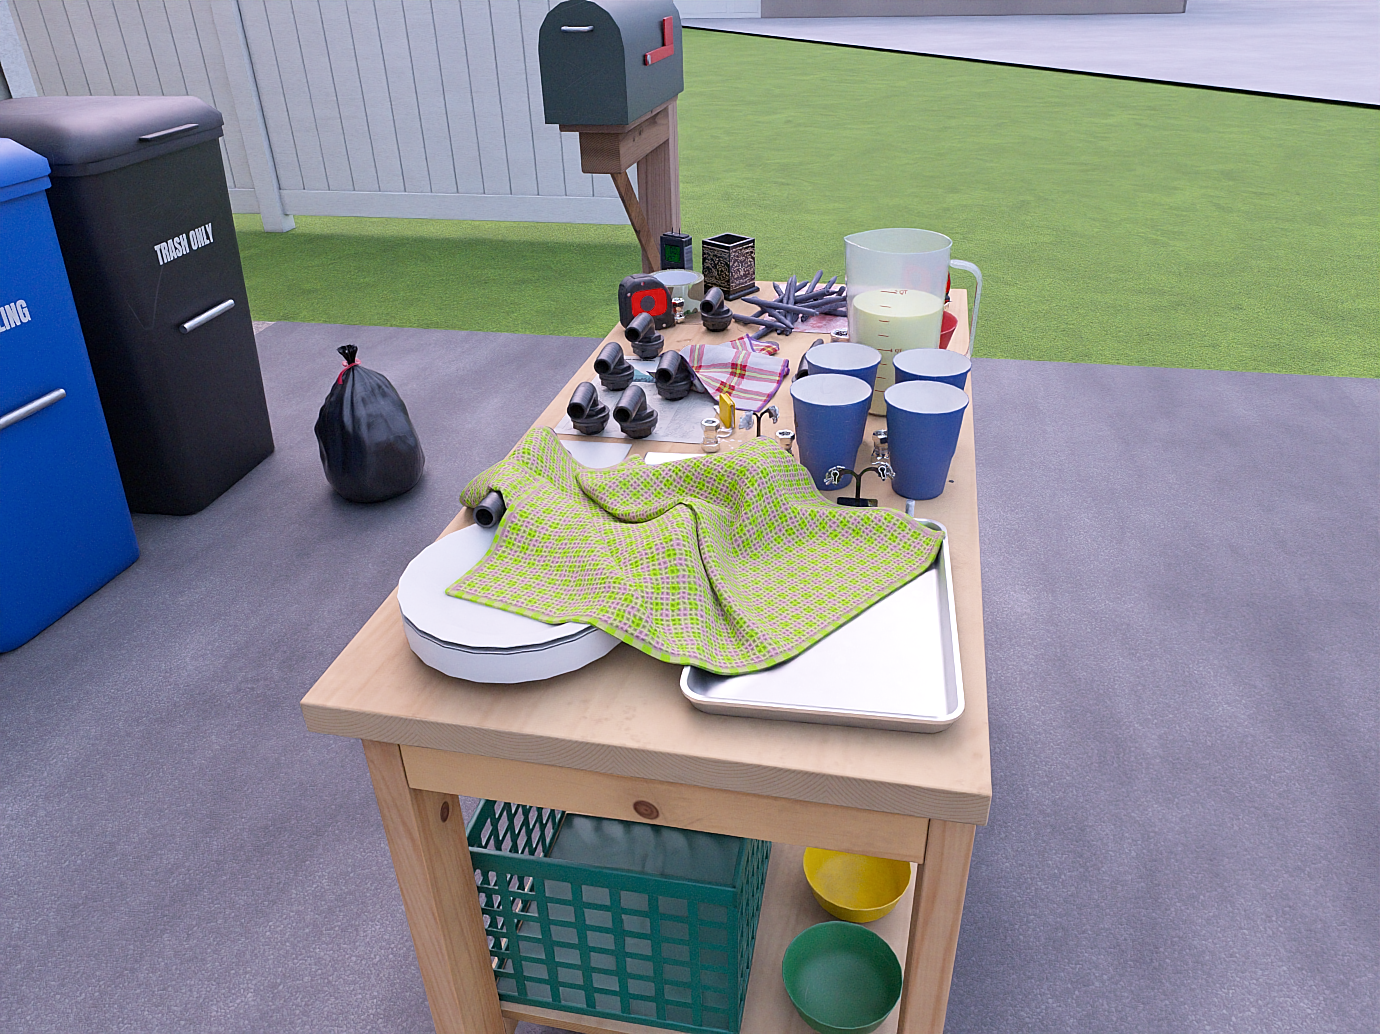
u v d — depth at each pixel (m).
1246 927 1.591
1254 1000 1.483
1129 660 2.175
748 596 1.008
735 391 1.463
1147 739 1.963
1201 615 2.310
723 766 0.824
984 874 1.693
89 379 2.386
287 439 3.259
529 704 0.885
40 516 2.305
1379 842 1.731
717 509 1.064
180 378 2.692
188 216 2.651
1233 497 2.780
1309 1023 1.450
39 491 2.292
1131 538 2.607
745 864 1.157
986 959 1.553
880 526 1.095
